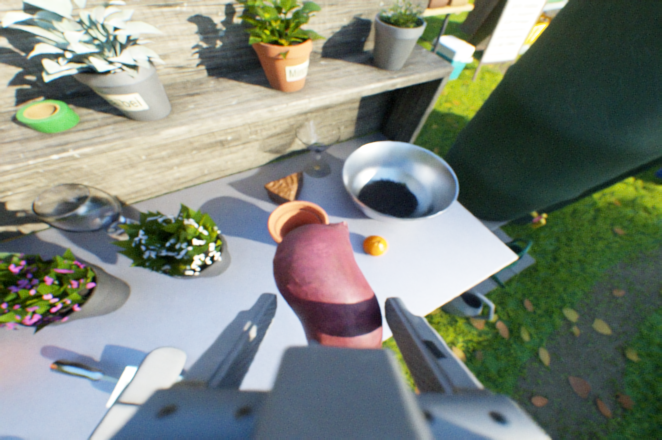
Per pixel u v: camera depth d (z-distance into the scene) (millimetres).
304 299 156
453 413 66
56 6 230
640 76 496
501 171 836
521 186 837
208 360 96
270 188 546
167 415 61
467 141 926
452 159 1035
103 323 433
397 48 415
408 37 395
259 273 503
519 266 1455
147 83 292
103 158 443
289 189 547
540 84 634
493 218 1081
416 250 560
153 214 355
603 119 577
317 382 51
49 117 297
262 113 371
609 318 1349
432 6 1675
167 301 461
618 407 1128
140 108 310
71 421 362
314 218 502
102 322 434
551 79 609
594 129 600
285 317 462
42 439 350
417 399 70
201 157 545
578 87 571
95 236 519
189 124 337
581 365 1210
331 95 404
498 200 944
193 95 372
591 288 1440
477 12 3104
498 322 1271
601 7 502
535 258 1520
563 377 1175
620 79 516
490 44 2347
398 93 630
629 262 1557
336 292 155
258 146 596
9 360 395
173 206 573
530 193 850
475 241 586
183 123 337
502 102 750
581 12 539
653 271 1534
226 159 585
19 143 295
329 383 51
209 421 60
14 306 302
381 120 739
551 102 625
